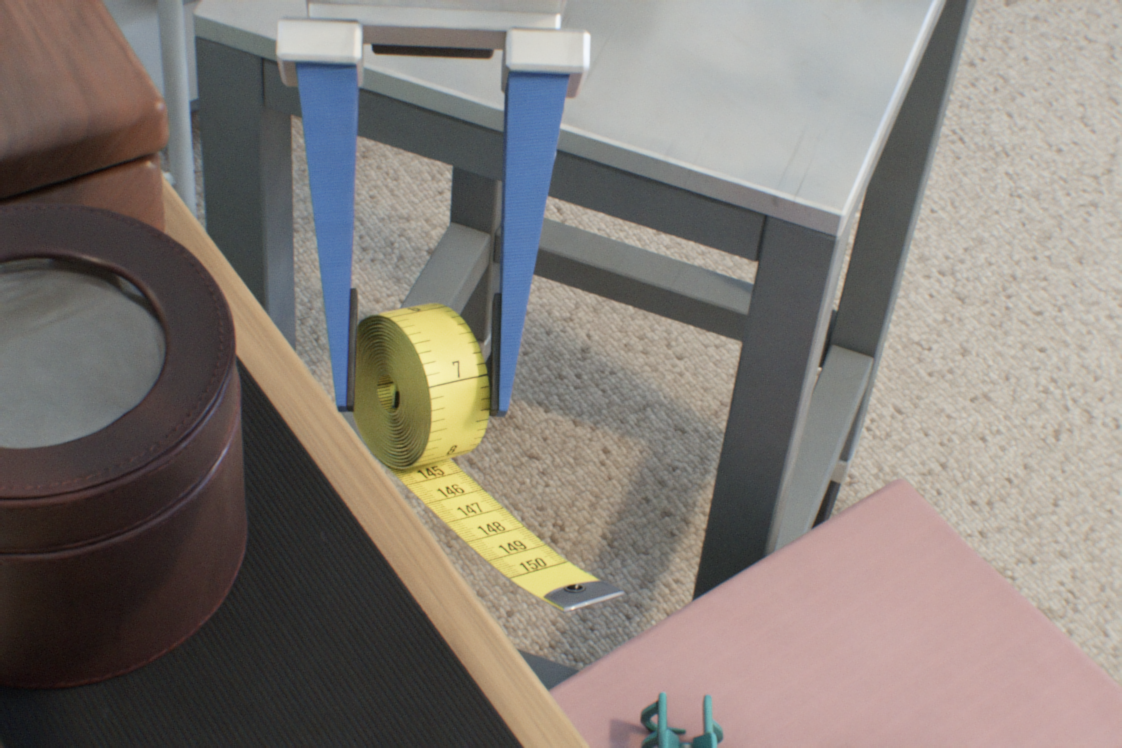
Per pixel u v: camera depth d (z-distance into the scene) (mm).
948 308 1928
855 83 1085
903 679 1110
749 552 1217
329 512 770
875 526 1171
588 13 1104
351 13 623
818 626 1127
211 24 1084
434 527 1732
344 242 616
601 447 1797
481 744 714
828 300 1084
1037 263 1972
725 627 1122
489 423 1804
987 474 1810
